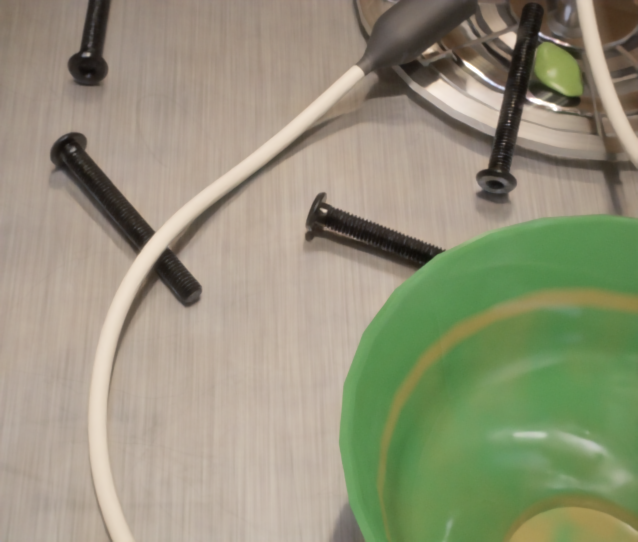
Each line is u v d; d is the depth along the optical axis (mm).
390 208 385
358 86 412
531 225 307
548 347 324
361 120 404
